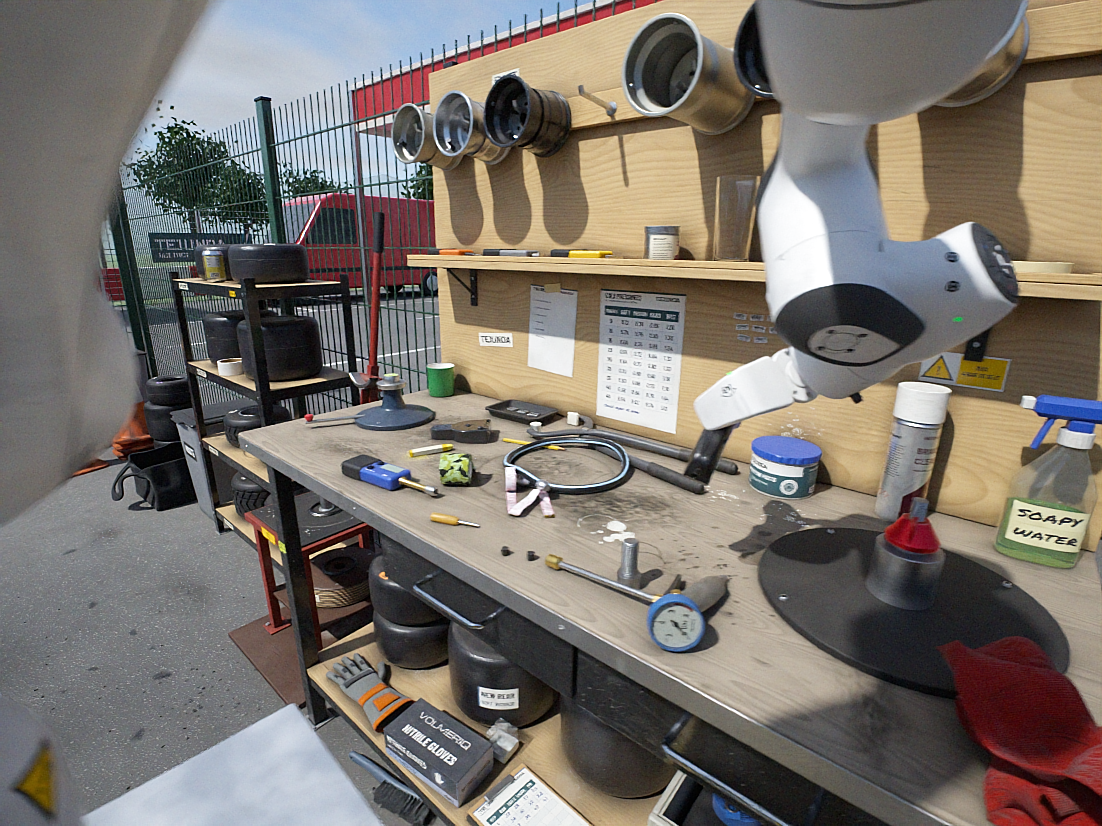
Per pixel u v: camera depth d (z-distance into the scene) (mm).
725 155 976
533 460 1091
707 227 1028
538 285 1334
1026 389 769
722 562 738
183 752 1386
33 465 162
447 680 1389
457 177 1437
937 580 618
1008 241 747
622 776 1050
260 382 1766
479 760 1096
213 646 1770
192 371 2218
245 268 1800
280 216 2229
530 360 1407
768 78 789
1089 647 571
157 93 109
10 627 1826
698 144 1004
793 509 890
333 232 12433
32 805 160
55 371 140
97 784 1289
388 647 1403
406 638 1379
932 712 492
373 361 1756
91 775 1312
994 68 641
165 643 1777
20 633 1799
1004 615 610
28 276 109
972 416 819
